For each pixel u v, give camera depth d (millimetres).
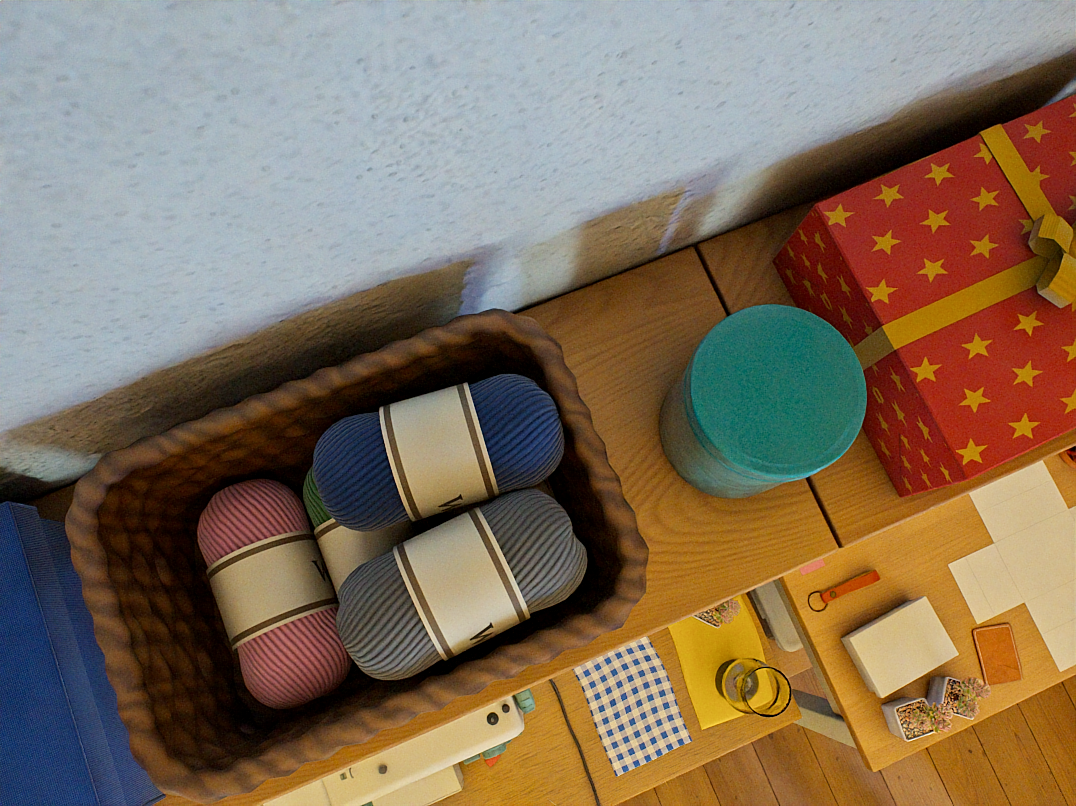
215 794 412
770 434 468
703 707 1497
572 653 546
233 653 534
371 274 446
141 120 269
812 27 386
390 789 1188
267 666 473
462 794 1451
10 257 308
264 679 475
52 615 464
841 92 468
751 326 481
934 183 528
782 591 1562
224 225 346
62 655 457
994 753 2221
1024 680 1421
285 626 477
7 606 453
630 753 1475
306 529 516
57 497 554
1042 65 555
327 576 511
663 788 2172
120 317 382
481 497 459
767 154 510
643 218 528
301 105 294
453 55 302
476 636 433
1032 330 509
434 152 358
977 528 1473
